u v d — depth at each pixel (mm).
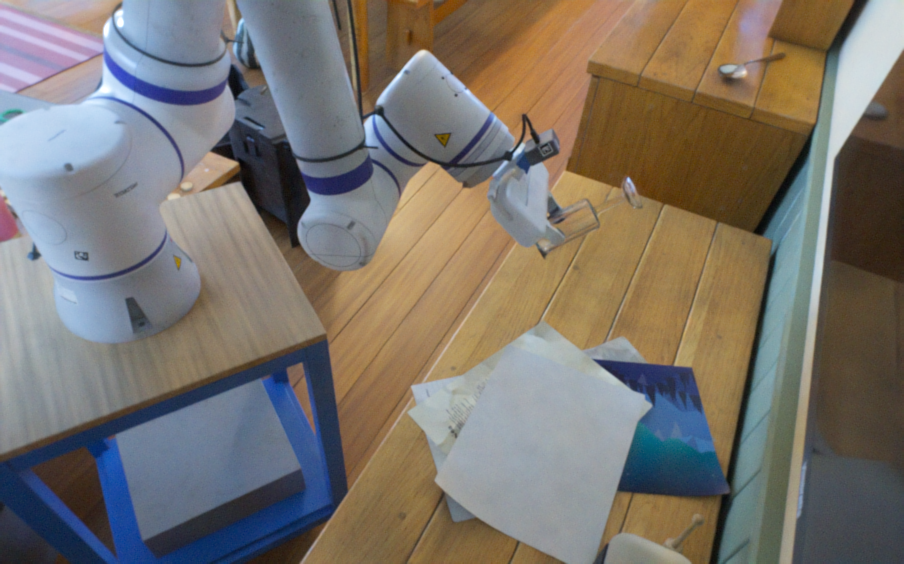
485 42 3369
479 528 738
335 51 630
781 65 1354
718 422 869
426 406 850
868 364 388
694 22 1486
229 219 1076
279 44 595
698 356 951
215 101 866
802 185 1170
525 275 1047
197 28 765
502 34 3457
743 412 907
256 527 1311
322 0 596
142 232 811
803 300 834
